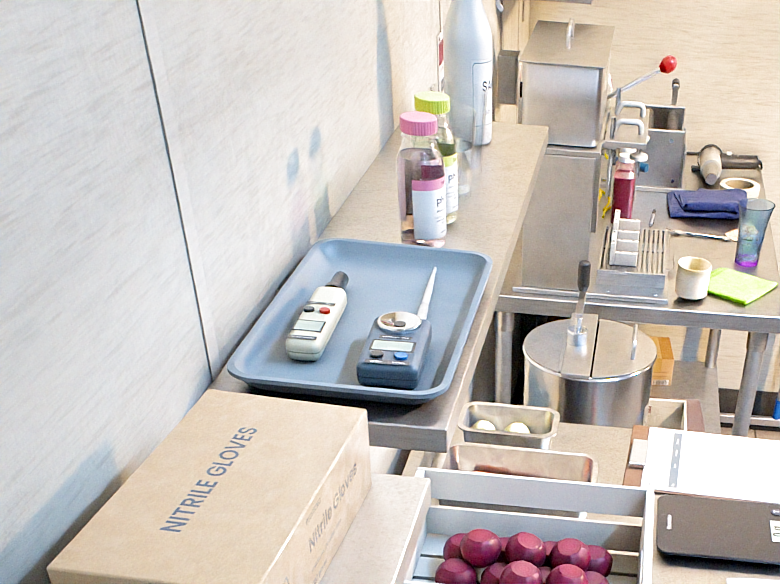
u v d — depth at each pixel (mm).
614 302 2486
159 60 844
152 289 855
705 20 3240
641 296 2490
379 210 1364
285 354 1032
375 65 1493
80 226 745
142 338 844
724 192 3034
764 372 3874
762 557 1679
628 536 1665
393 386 985
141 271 835
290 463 753
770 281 2604
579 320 2200
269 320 1056
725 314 2466
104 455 798
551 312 2498
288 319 1087
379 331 1027
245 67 1021
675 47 3285
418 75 1772
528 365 2214
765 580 1659
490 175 1497
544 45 2348
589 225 2405
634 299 2488
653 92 3360
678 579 1652
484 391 2972
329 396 971
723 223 2931
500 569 1553
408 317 1047
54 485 735
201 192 937
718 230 2887
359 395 962
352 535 808
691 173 3255
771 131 3398
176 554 662
